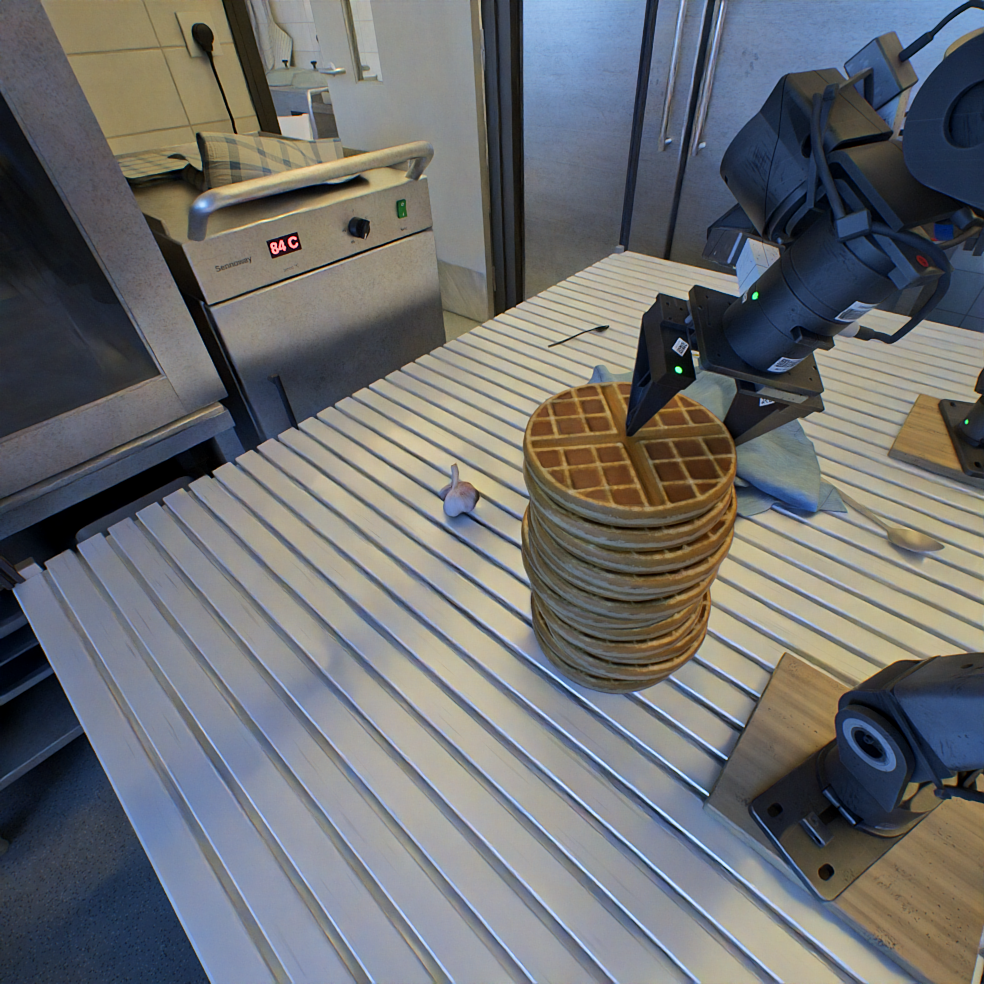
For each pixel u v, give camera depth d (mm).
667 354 366
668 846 439
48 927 980
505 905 415
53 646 604
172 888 432
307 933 407
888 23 1255
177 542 717
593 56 1744
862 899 396
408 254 1096
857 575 633
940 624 581
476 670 564
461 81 2044
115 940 963
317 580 660
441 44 2014
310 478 804
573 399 477
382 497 766
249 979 390
